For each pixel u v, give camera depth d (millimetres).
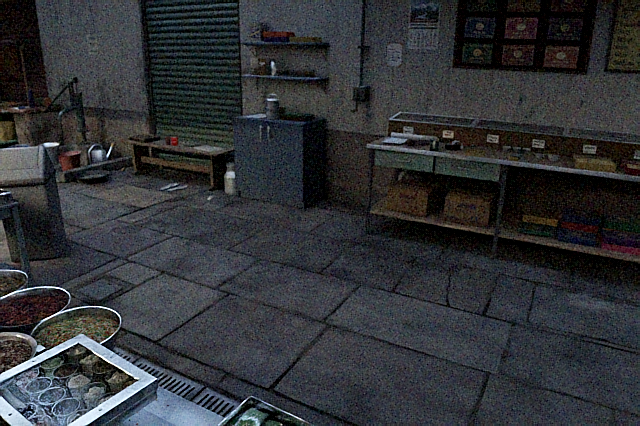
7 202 2702
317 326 2733
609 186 3718
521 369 2364
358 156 4739
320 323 2764
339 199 4992
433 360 2439
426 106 4261
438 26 4000
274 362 2409
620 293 3124
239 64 5150
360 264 3533
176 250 3725
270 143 4647
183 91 5697
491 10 3744
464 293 3123
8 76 7435
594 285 3236
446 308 2943
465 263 3569
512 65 3801
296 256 3655
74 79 5989
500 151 3642
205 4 5183
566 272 3433
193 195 5137
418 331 2696
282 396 2177
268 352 2489
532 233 3499
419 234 4124
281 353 2482
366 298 3052
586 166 3124
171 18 5456
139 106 6047
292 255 3672
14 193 3285
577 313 2881
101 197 5009
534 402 2135
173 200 4945
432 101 4221
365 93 4388
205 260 3560
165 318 2786
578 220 3604
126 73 5993
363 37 4264
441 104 4190
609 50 3435
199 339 2589
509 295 3100
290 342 2578
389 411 2085
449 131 3898
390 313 2879
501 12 3723
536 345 2563
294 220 4419
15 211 2740
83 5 6030
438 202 4184
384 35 4255
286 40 4519
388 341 2606
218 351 2489
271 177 4762
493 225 3721
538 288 3193
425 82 4202
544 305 2975
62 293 1532
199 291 3108
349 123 4682
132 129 6236
